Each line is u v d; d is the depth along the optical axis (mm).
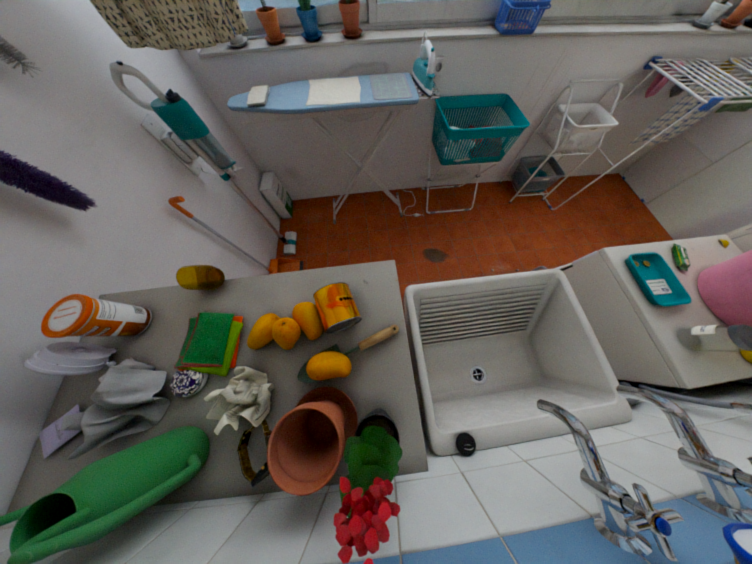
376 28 929
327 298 410
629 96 1255
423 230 1678
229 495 362
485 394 654
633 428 408
